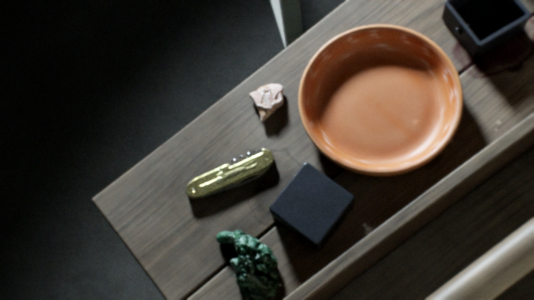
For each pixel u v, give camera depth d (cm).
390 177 72.9
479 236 69.3
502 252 48.7
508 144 63.0
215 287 70.9
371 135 73.5
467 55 76.4
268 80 77.6
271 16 173.3
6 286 157.8
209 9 175.5
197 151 75.7
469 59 76.2
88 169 164.8
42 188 164.3
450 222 70.0
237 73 169.3
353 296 68.5
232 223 72.8
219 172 73.6
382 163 72.4
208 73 170.0
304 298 60.3
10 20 179.3
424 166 72.9
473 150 73.0
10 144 168.6
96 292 155.5
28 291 157.0
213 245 72.3
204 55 171.6
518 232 49.5
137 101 169.3
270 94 75.6
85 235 159.8
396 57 76.2
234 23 173.6
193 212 73.6
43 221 161.8
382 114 74.1
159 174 75.2
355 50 76.6
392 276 68.8
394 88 74.9
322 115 74.9
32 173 165.7
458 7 77.5
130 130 167.0
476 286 48.0
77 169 165.1
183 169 75.2
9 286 157.7
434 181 72.3
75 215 161.5
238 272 69.4
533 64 75.4
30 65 174.8
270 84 76.5
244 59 170.3
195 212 73.5
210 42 172.6
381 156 72.9
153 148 165.1
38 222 161.8
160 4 177.1
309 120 73.4
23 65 175.0
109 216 74.2
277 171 74.2
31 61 175.1
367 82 75.4
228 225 72.8
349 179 73.2
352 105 74.7
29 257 159.4
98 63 173.4
